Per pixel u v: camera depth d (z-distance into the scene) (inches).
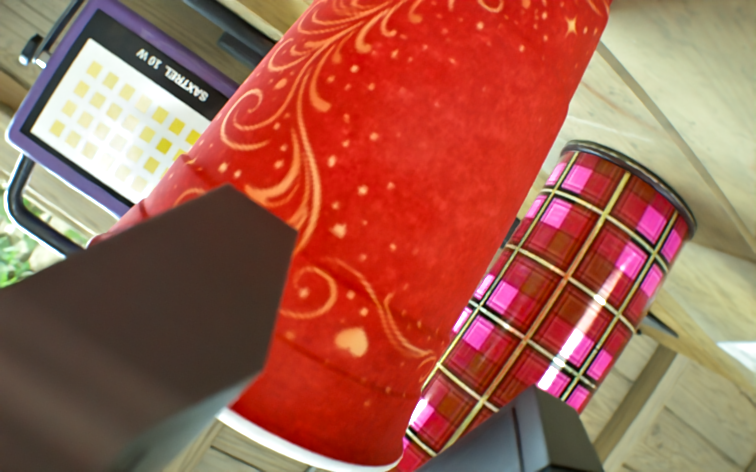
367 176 3.77
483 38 3.86
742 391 35.13
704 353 16.77
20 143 14.08
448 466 2.90
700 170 6.57
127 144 14.73
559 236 8.10
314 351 3.70
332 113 3.85
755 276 7.94
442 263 3.99
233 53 17.81
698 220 7.94
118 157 14.73
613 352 7.89
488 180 4.02
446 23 3.85
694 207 7.64
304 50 4.15
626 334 7.92
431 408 8.19
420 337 4.05
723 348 13.68
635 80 6.01
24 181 14.76
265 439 3.50
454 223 3.95
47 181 19.92
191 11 21.83
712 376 33.42
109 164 14.70
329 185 3.77
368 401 3.89
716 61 4.39
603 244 7.75
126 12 14.23
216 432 23.19
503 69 3.90
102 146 14.57
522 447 2.54
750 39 3.75
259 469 26.03
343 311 3.73
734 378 16.64
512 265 8.48
